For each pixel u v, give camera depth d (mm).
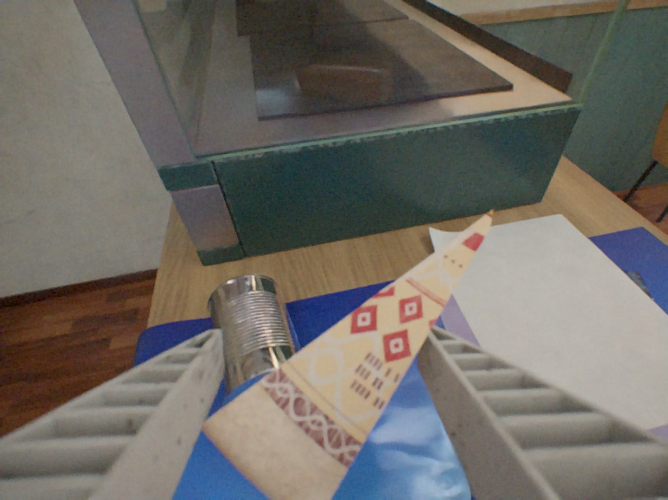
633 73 1515
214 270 457
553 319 387
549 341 368
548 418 80
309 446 106
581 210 520
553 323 383
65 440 73
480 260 452
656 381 335
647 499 73
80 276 1580
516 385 101
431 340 122
